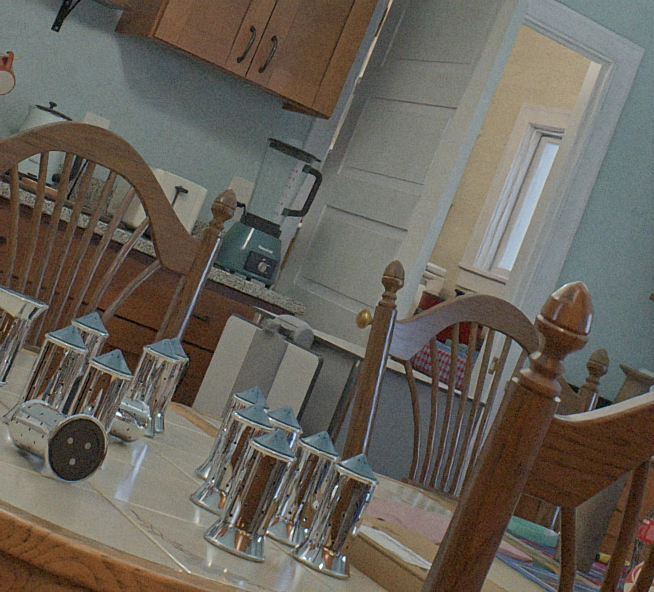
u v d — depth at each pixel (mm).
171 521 1496
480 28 4571
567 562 1220
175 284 4308
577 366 5594
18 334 1758
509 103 7386
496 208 7113
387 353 2778
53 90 4764
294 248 5082
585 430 1192
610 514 2416
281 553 1564
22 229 4125
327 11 4785
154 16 4590
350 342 4451
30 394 1653
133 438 1832
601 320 5631
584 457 1195
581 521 2406
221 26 4641
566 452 1190
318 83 4779
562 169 5585
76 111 4796
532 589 1762
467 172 7442
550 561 2380
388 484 2503
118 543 1313
